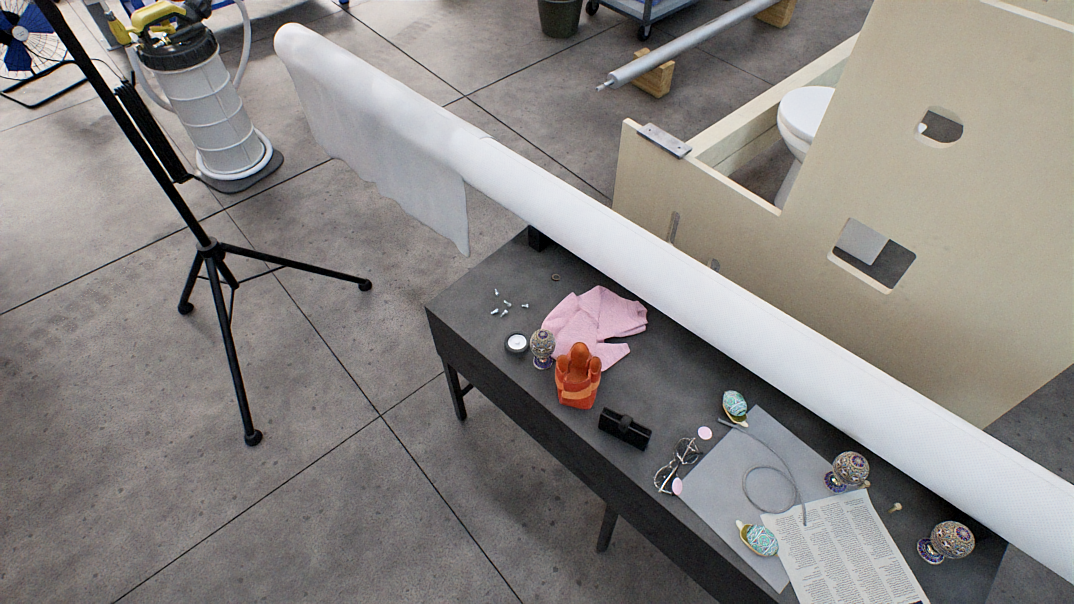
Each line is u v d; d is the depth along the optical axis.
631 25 3.467
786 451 1.143
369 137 1.798
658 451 1.149
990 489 0.952
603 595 1.522
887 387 1.049
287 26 1.922
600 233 1.317
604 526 1.431
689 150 1.704
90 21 3.550
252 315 2.113
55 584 1.548
